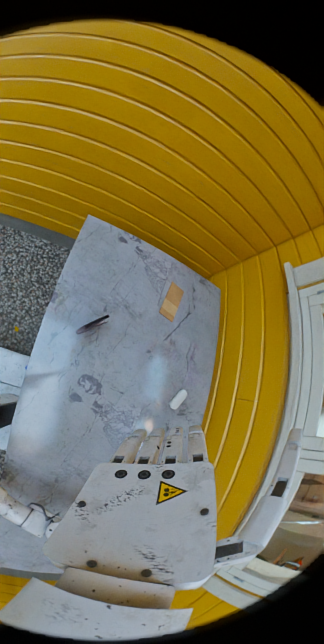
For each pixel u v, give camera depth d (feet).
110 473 0.347
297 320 1.756
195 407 2.619
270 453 1.579
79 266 2.302
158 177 2.239
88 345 2.199
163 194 2.520
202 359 2.784
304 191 1.178
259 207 1.942
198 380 2.701
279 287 2.274
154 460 0.405
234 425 2.334
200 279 3.038
